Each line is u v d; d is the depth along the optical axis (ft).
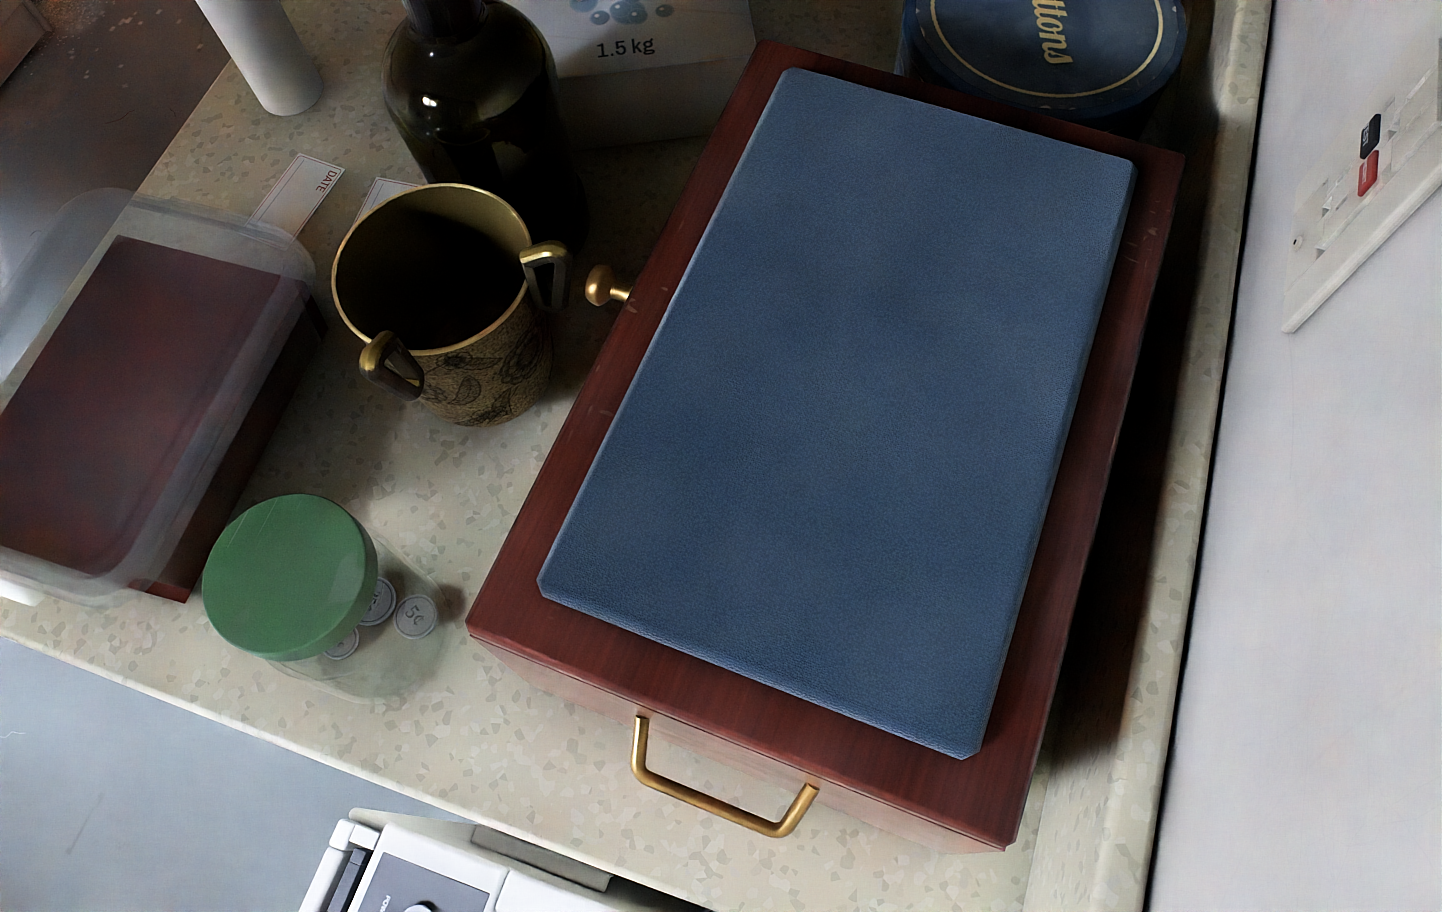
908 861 1.340
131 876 4.075
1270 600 0.986
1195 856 0.981
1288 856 0.807
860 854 1.345
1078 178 1.289
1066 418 1.153
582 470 1.170
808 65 1.426
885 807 1.078
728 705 1.053
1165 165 1.336
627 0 1.758
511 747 1.416
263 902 4.023
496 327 1.304
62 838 4.143
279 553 1.180
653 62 1.694
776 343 1.198
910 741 1.032
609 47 1.712
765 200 1.287
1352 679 0.791
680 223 1.315
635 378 1.195
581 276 1.749
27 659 4.472
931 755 1.026
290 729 1.434
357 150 1.884
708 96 1.772
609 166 1.850
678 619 1.060
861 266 1.241
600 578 1.081
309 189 1.847
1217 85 1.568
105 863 4.098
